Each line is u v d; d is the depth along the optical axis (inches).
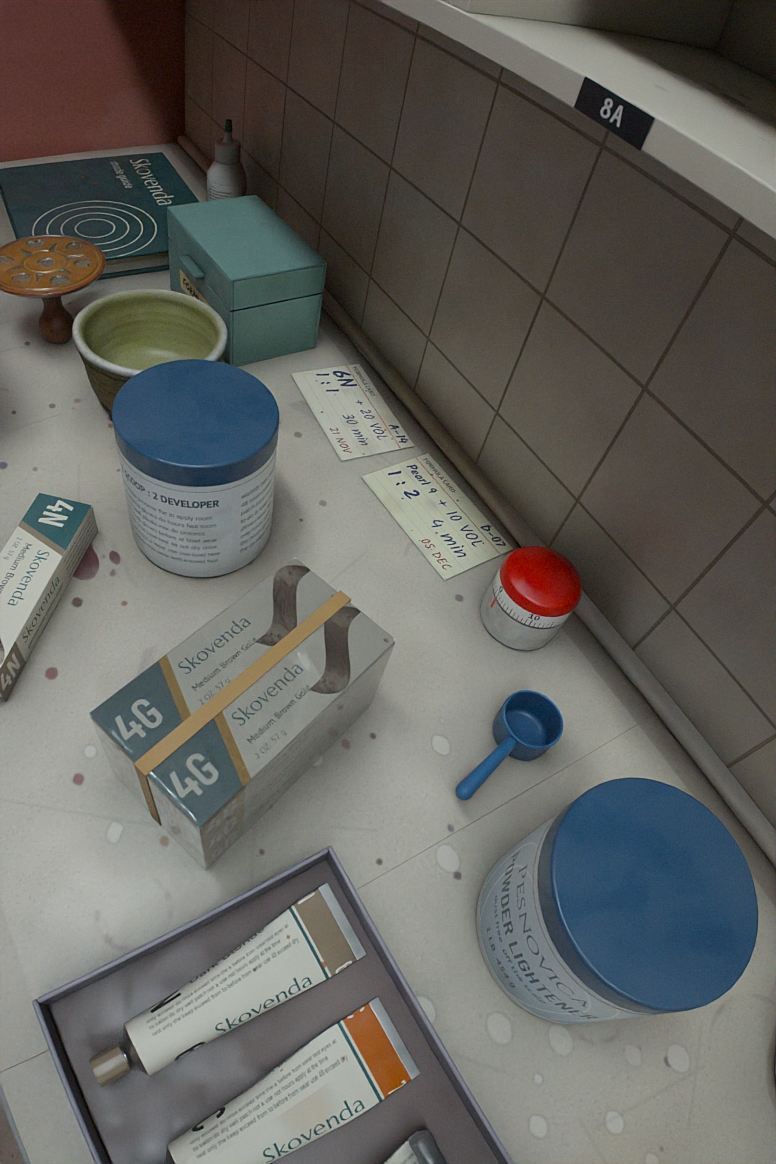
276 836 15.77
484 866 16.14
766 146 7.87
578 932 11.12
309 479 22.78
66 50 31.07
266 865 15.35
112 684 17.32
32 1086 11.99
